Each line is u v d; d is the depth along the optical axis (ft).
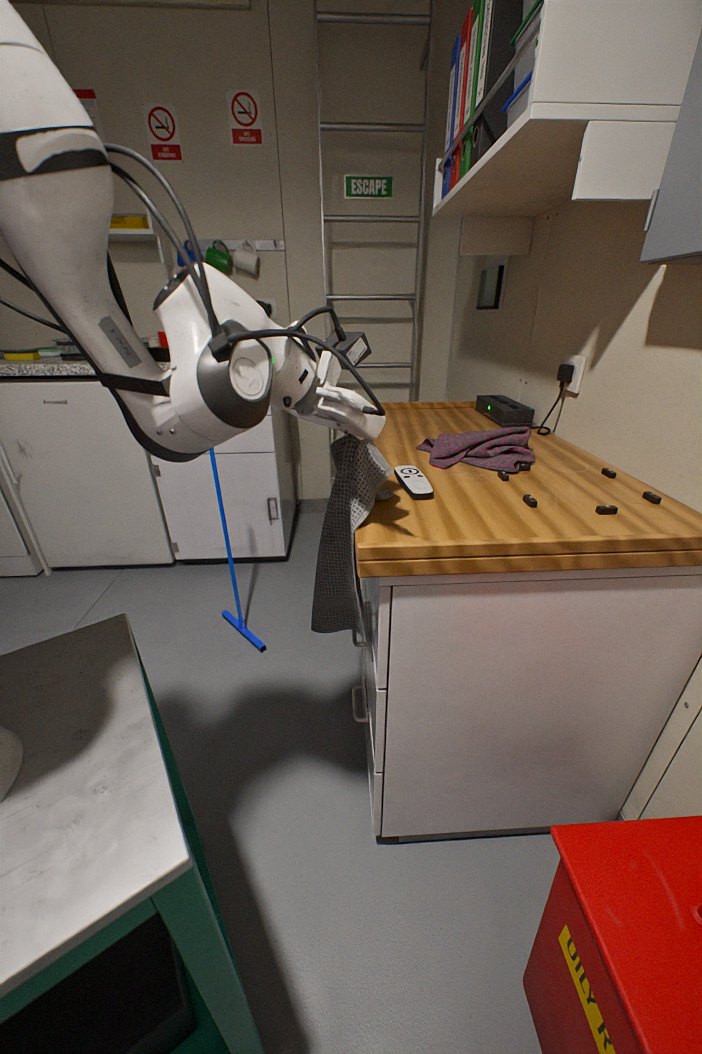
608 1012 1.497
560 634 2.072
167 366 4.798
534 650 2.114
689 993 1.361
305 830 3.060
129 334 1.442
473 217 3.853
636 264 2.618
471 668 2.148
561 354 3.510
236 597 4.707
